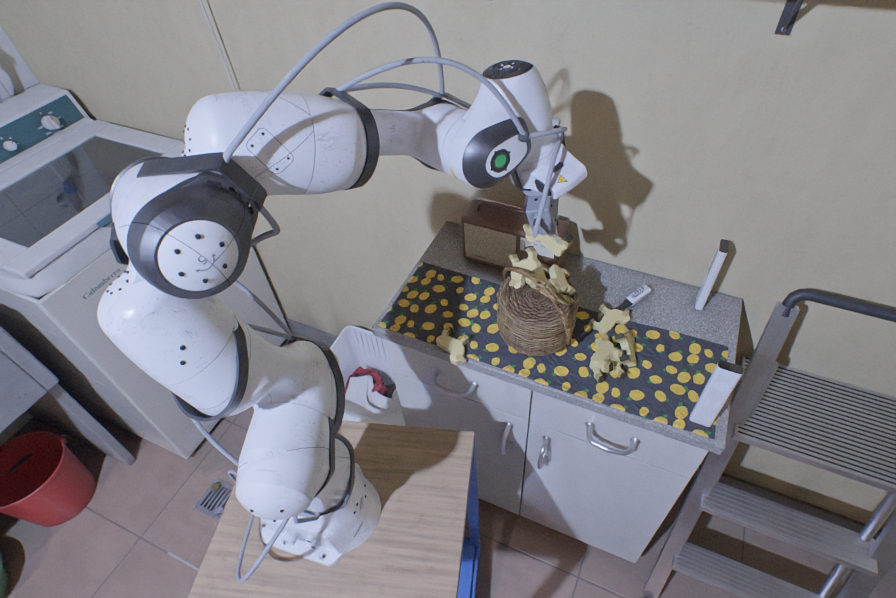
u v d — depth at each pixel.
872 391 1.223
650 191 1.110
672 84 0.943
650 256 1.226
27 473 1.796
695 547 1.415
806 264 1.075
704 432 0.976
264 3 1.184
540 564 1.627
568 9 0.929
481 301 1.218
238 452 1.922
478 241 1.244
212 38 1.320
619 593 1.563
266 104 0.484
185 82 1.474
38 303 1.269
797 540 1.214
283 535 0.953
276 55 1.273
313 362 0.740
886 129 0.854
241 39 1.284
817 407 1.198
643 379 1.059
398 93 1.204
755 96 0.900
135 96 1.611
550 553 1.647
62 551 1.713
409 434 1.090
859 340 1.147
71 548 1.718
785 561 1.603
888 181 0.906
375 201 1.490
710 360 1.083
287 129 0.530
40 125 1.631
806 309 1.148
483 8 0.990
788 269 1.100
